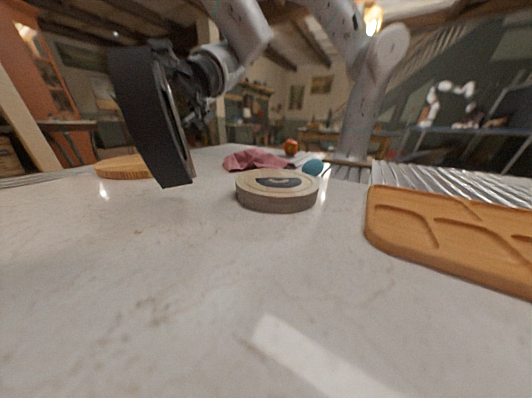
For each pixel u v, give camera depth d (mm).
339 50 623
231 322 148
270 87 5809
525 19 3182
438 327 149
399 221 292
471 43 3649
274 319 151
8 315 148
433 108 3131
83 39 4150
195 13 3247
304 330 144
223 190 417
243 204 349
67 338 134
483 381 118
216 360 125
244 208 337
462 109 4090
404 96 4505
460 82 3944
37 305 157
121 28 3797
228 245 238
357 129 657
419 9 2990
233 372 119
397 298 172
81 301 161
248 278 189
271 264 209
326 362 125
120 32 3801
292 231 271
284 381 116
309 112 6802
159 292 172
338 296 173
